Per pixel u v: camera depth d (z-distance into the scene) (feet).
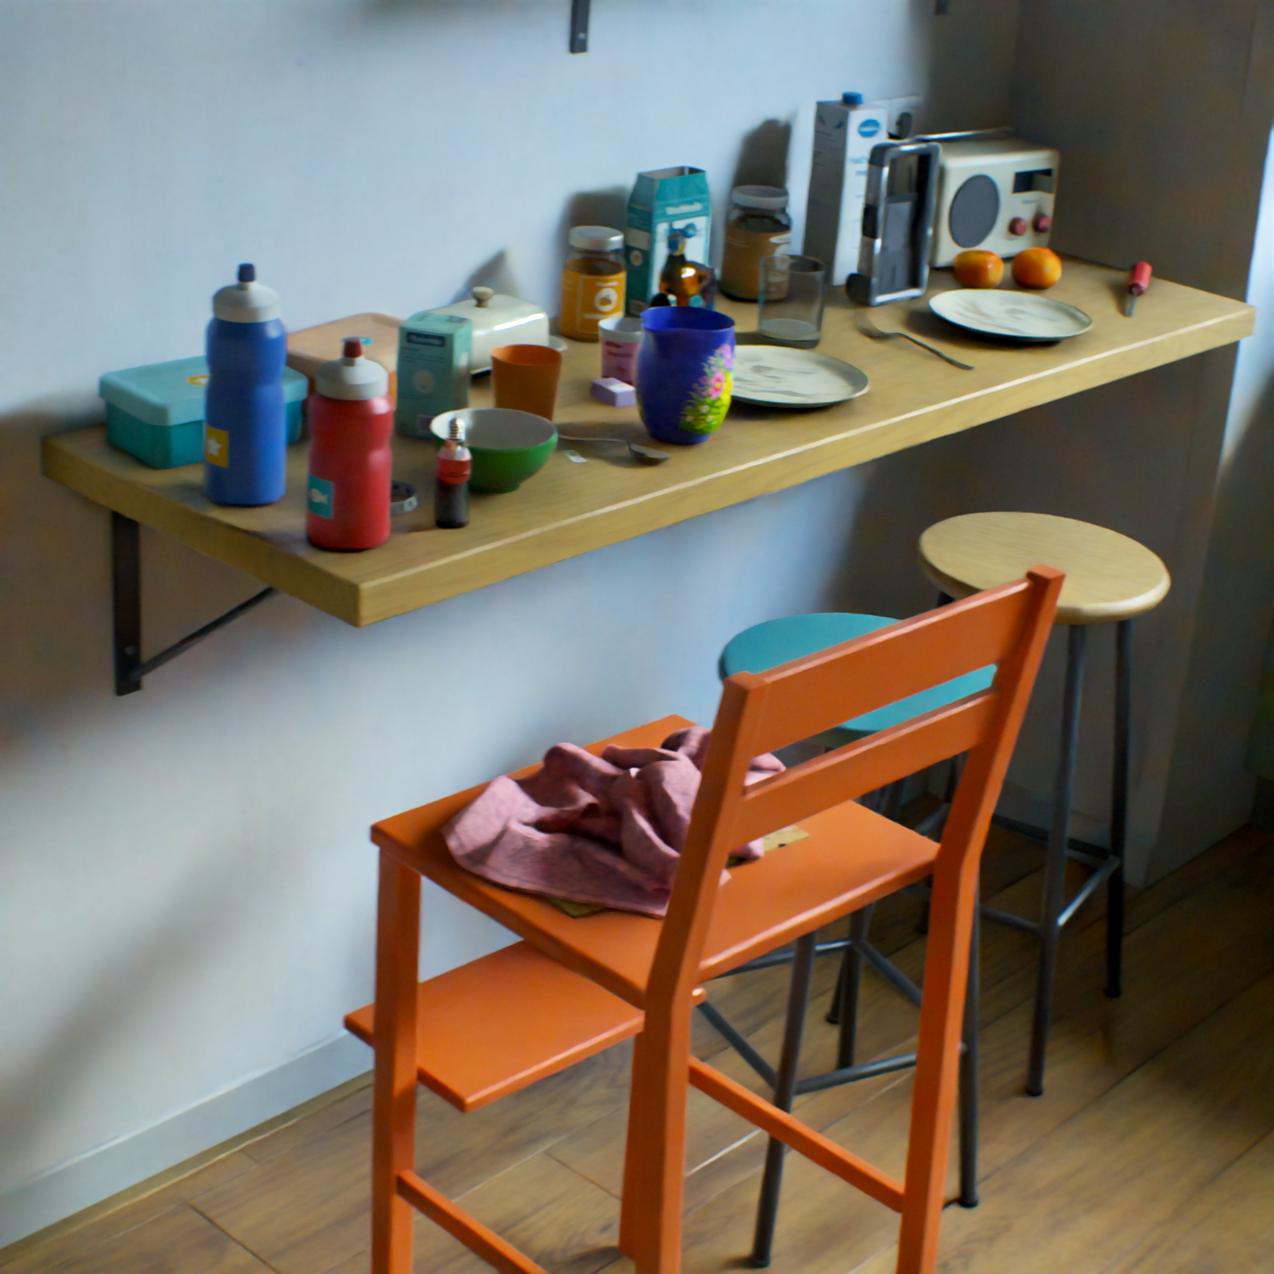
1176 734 11.167
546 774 7.352
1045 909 9.556
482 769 9.597
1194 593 10.888
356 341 6.547
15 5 6.839
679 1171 6.441
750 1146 9.322
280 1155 9.040
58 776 7.933
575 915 6.605
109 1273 8.300
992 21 10.591
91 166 7.240
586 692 9.943
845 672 6.062
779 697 5.897
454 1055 7.446
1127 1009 10.441
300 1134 9.177
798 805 6.220
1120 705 9.901
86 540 7.706
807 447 7.833
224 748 8.479
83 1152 8.548
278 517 6.906
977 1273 8.661
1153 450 10.848
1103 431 11.012
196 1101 8.907
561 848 6.814
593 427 7.847
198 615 8.183
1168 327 9.548
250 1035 9.060
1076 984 10.614
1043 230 10.324
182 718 8.279
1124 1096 9.802
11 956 8.021
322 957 9.231
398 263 8.358
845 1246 8.768
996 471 11.496
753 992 10.384
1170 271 10.544
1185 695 11.104
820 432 7.964
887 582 11.413
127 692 8.006
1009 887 11.406
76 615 7.774
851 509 10.983
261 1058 9.149
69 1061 8.381
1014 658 6.679
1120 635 9.767
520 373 7.507
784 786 6.128
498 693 9.521
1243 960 10.895
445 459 6.824
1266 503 11.117
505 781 7.131
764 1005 10.292
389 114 8.095
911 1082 9.810
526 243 8.811
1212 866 11.731
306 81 7.772
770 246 9.311
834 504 10.867
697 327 7.819
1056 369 8.879
